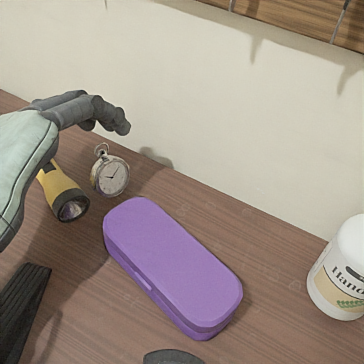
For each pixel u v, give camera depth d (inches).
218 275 14.25
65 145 20.38
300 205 17.93
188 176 19.66
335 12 11.48
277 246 17.23
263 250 17.02
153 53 16.58
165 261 14.45
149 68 17.22
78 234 16.74
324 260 14.39
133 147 21.36
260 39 13.82
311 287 15.38
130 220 15.57
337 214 17.17
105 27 16.98
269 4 12.28
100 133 22.05
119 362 13.39
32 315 14.00
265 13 12.52
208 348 13.97
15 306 13.60
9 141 11.96
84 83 20.01
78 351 13.51
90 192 18.38
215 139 17.95
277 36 13.45
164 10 15.00
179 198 18.61
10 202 11.07
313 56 13.27
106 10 16.37
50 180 16.98
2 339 12.55
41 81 21.71
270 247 17.16
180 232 15.39
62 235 16.64
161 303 14.34
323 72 13.45
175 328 14.35
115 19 16.44
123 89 18.87
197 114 17.53
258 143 16.85
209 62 15.48
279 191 18.03
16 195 11.34
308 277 15.87
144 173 19.52
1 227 10.87
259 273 16.23
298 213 18.32
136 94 18.65
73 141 20.64
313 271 15.34
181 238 15.20
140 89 18.31
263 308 15.19
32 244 16.21
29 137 11.96
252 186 18.70
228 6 12.98
